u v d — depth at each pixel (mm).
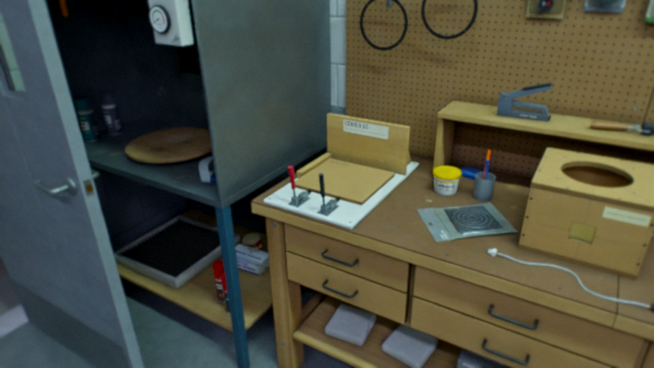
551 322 1202
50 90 1313
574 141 1630
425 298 1396
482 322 1319
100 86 2284
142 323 2274
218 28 1424
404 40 1816
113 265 1610
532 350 1266
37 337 2195
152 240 2598
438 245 1351
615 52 1464
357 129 1802
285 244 1674
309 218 1505
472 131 1813
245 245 2536
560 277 1207
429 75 1817
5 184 1758
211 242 2574
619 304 1109
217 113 1502
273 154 1823
